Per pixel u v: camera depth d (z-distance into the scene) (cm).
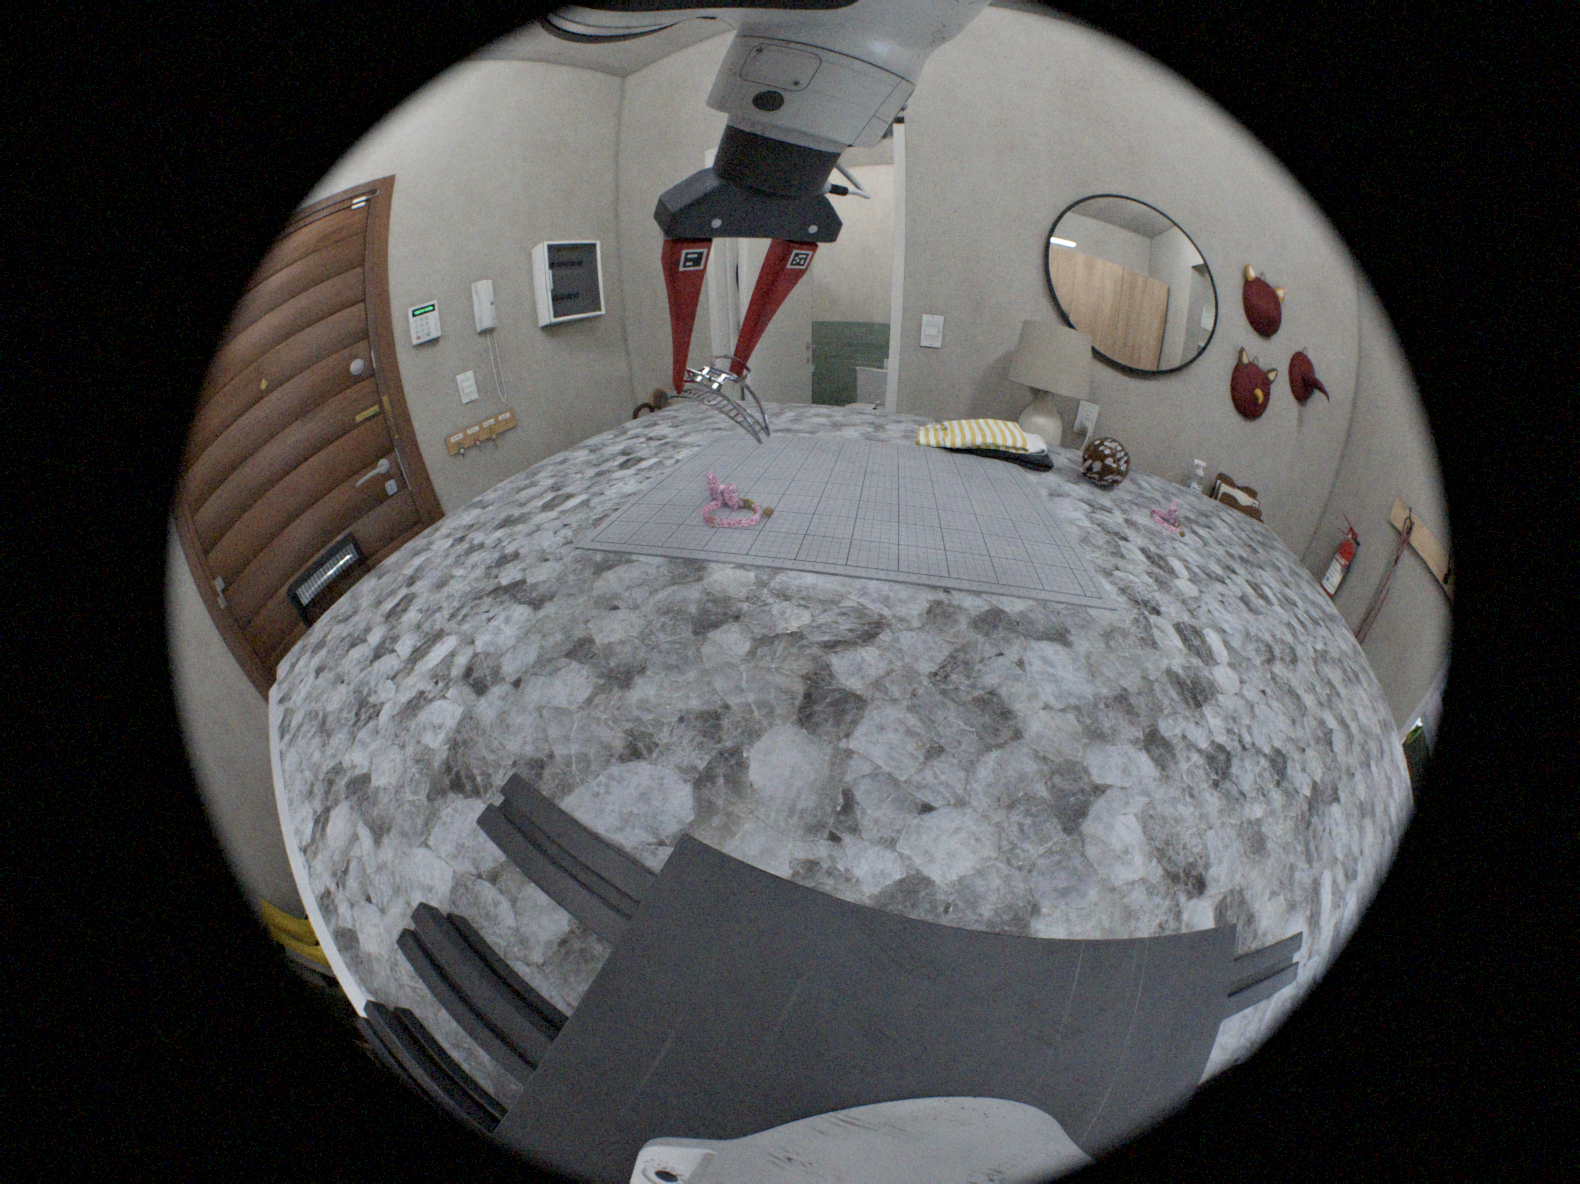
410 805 14.9
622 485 55.3
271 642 35.9
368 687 21.8
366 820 12.3
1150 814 15.8
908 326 111.7
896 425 81.6
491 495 58.3
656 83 51.3
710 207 12.1
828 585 34.7
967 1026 7.0
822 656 28.0
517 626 30.1
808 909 11.5
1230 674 23.3
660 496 50.3
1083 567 36.8
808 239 16.5
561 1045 5.1
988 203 71.7
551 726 22.3
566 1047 5.1
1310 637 24.7
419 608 31.8
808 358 207.2
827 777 20.6
